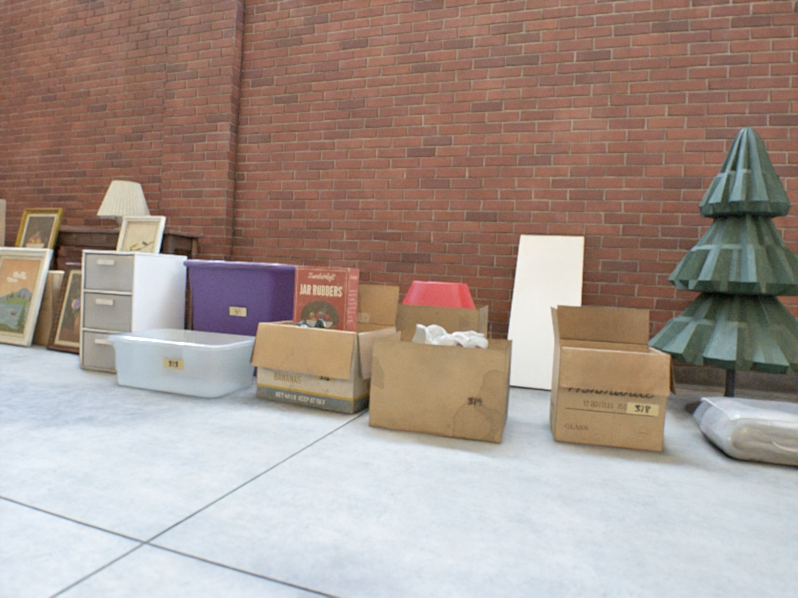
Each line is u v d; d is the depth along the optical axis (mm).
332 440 1589
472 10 3109
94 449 1381
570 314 1944
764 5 2607
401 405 1731
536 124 3005
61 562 842
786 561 960
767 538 1055
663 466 1489
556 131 2970
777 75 2600
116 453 1363
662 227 2794
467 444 1619
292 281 2554
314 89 3464
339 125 3408
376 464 1403
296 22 3502
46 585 776
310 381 1980
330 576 860
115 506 1060
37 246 3598
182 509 1069
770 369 1847
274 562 892
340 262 3423
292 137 3525
